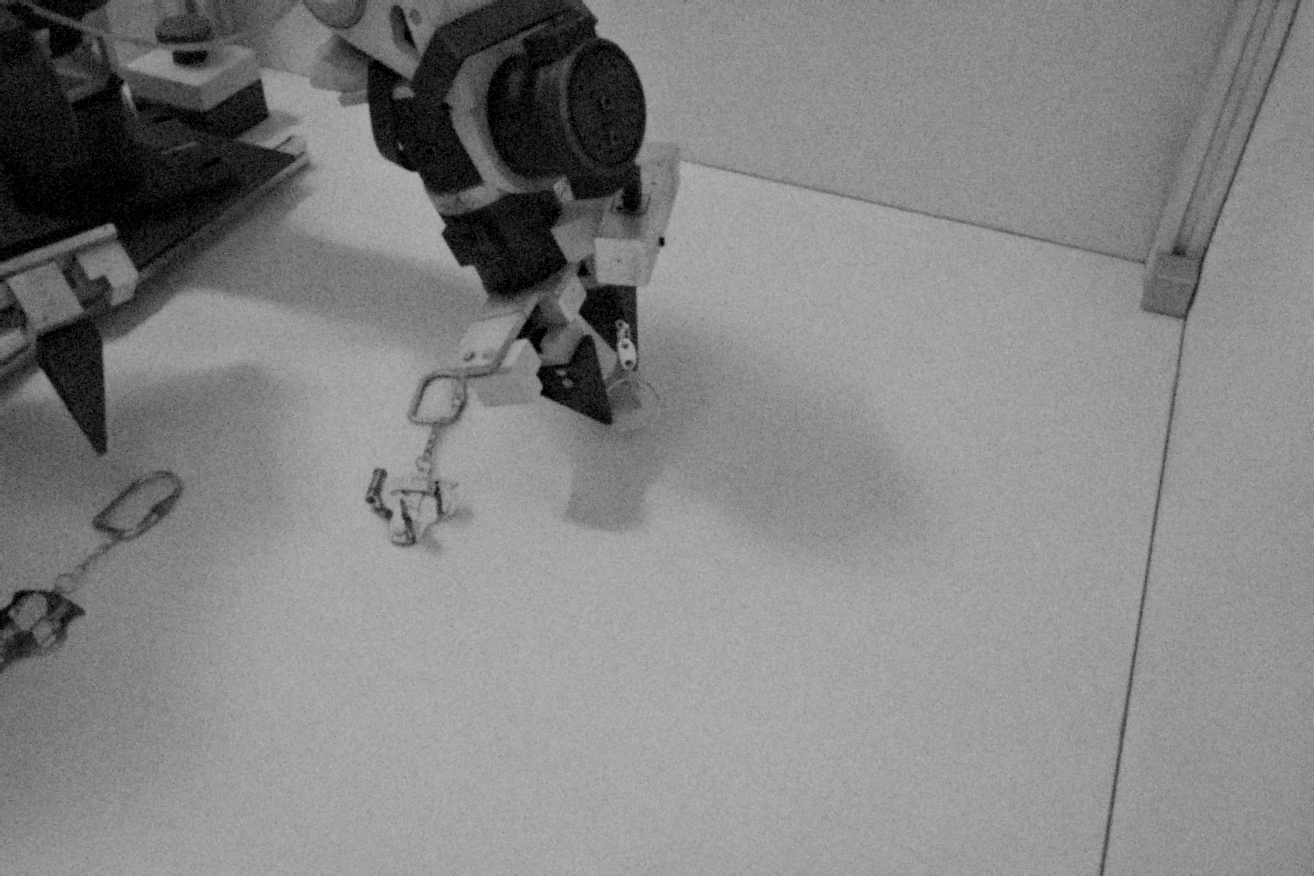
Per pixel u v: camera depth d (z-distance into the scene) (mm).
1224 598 391
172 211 773
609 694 524
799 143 857
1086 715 523
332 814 476
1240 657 344
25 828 468
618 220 554
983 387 700
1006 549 599
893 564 589
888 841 474
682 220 835
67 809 474
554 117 496
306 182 861
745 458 646
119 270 589
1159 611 518
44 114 578
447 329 728
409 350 711
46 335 566
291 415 663
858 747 507
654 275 781
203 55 882
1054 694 531
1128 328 750
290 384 683
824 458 648
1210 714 361
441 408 671
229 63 882
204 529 594
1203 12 705
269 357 702
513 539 595
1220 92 699
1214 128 713
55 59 766
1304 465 336
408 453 641
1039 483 637
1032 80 767
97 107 738
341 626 549
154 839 466
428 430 656
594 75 506
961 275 791
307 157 877
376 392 680
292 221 819
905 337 736
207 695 518
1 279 562
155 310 735
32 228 736
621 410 674
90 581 566
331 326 727
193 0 966
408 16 493
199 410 664
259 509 606
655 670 535
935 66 786
